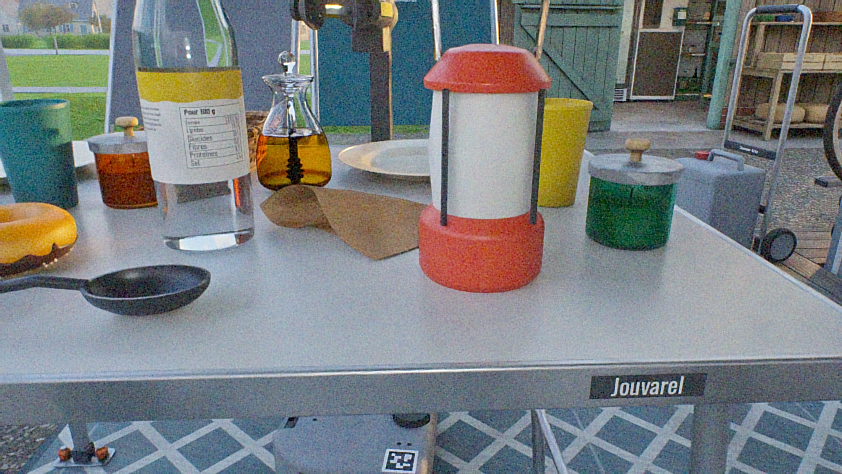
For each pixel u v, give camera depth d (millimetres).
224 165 490
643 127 5753
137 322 391
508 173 412
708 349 360
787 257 2390
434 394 342
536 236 437
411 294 434
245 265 486
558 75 5144
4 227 445
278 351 356
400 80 1571
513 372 340
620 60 7523
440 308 412
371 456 1066
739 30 5333
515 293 436
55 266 482
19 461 1284
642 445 1337
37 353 353
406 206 597
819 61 4854
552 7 4867
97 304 379
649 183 494
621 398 350
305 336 374
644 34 7464
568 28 5031
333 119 1527
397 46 1581
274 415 341
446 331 381
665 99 8119
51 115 596
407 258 502
